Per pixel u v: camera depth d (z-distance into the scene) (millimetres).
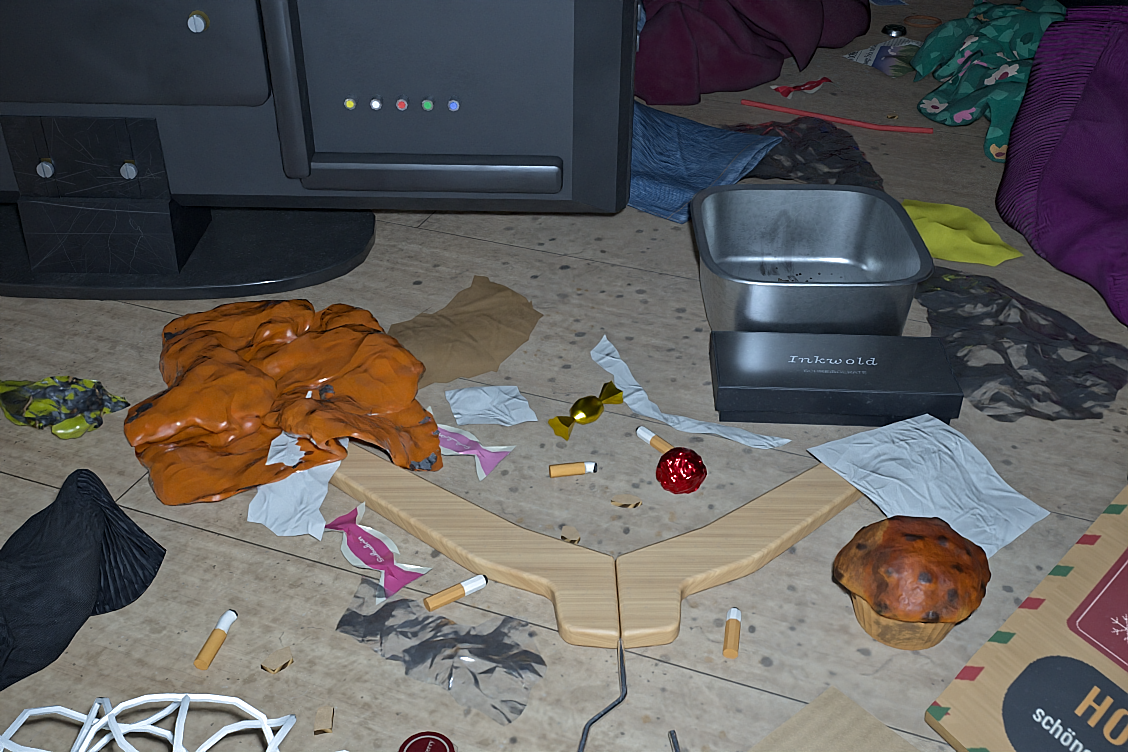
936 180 1069
